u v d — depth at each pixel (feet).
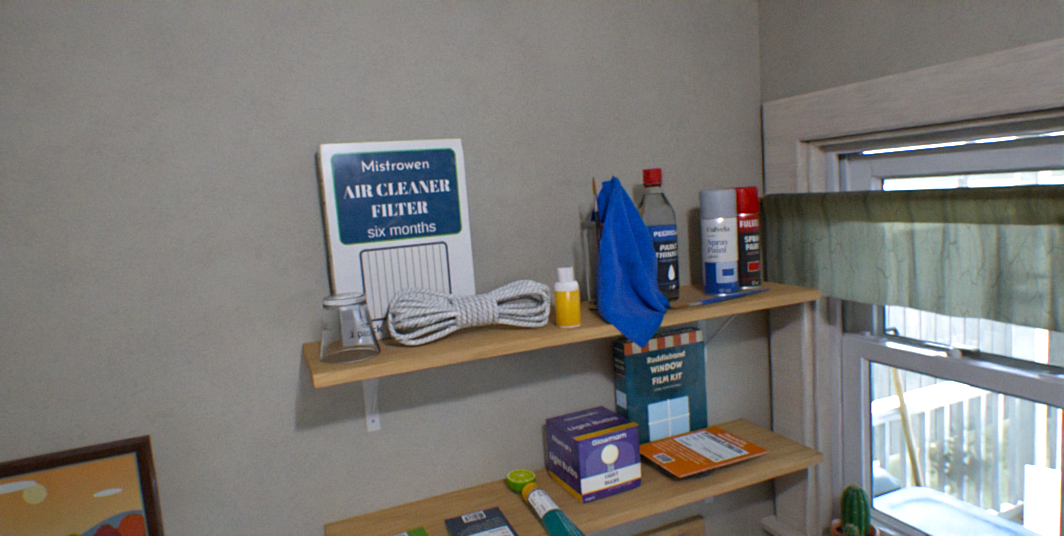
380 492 3.612
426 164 3.327
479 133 3.658
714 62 4.224
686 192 4.224
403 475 3.654
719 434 4.060
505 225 3.763
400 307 3.007
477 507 3.555
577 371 4.025
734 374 4.502
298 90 3.278
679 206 4.213
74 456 2.985
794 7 4.037
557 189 3.870
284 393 3.374
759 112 4.398
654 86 4.067
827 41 3.839
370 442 3.567
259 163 3.237
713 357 4.420
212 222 3.179
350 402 3.507
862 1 3.593
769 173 4.318
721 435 4.042
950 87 3.143
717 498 4.536
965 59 3.065
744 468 3.770
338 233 3.191
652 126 4.085
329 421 3.473
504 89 3.692
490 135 3.683
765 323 4.571
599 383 4.093
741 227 3.909
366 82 3.400
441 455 3.730
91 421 3.054
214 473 3.277
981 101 3.031
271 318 3.319
